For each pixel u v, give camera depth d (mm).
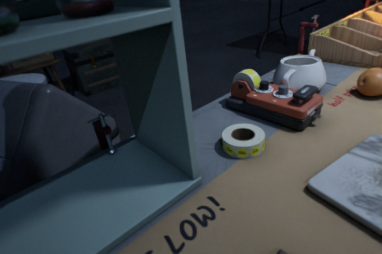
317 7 6061
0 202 421
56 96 640
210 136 546
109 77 2893
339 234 323
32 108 612
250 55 3432
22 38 208
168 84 355
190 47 4156
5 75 2245
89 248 329
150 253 329
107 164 477
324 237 322
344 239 316
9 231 367
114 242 338
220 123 588
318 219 345
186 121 361
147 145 505
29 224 374
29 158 598
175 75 333
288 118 526
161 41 326
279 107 531
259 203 379
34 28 257
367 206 335
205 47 4051
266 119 569
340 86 681
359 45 882
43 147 623
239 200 388
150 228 362
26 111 621
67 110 674
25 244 345
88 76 2750
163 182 419
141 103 447
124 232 345
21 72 2306
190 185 408
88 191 420
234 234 339
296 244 318
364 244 308
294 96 511
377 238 313
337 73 758
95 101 2668
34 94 619
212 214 371
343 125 526
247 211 369
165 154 457
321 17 5030
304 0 7296
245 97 618
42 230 362
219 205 384
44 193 428
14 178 588
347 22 994
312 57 670
